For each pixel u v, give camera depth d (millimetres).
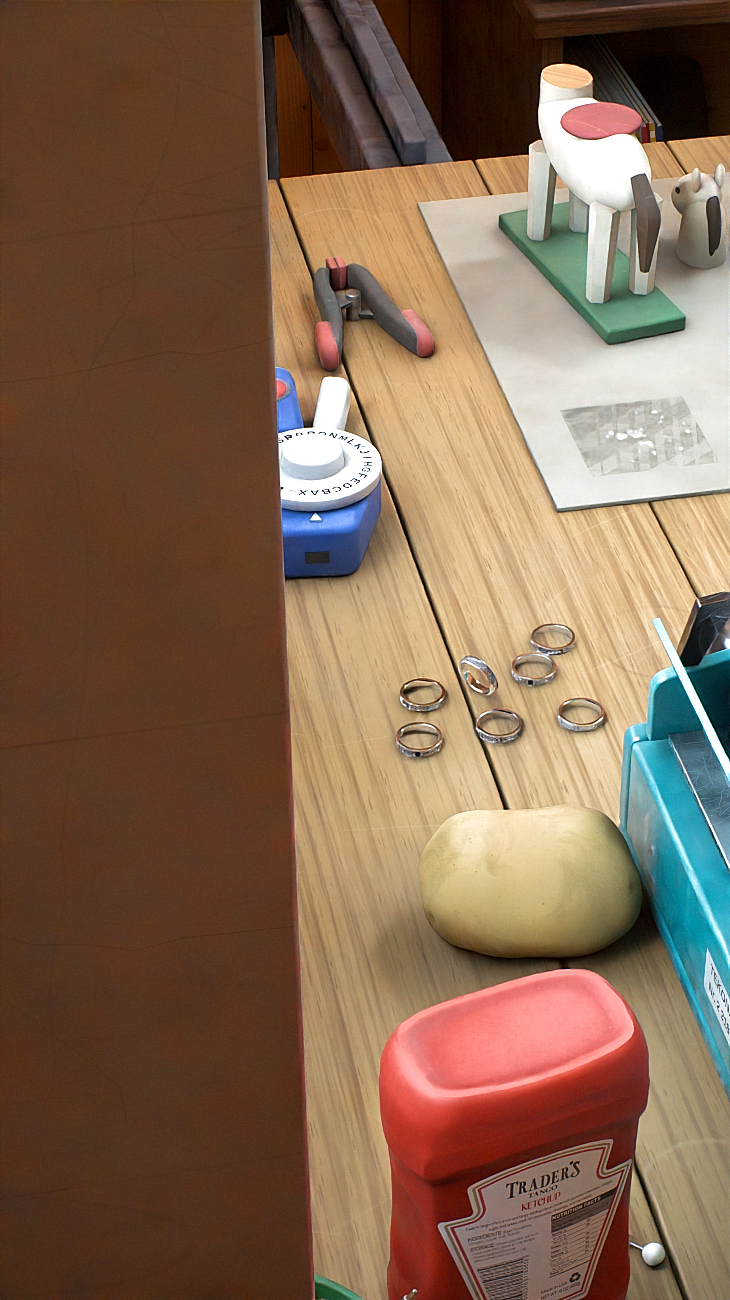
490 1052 763
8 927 295
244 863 296
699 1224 918
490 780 1126
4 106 236
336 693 1179
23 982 301
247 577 272
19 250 245
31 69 234
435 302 1484
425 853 1034
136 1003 306
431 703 1165
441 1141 752
